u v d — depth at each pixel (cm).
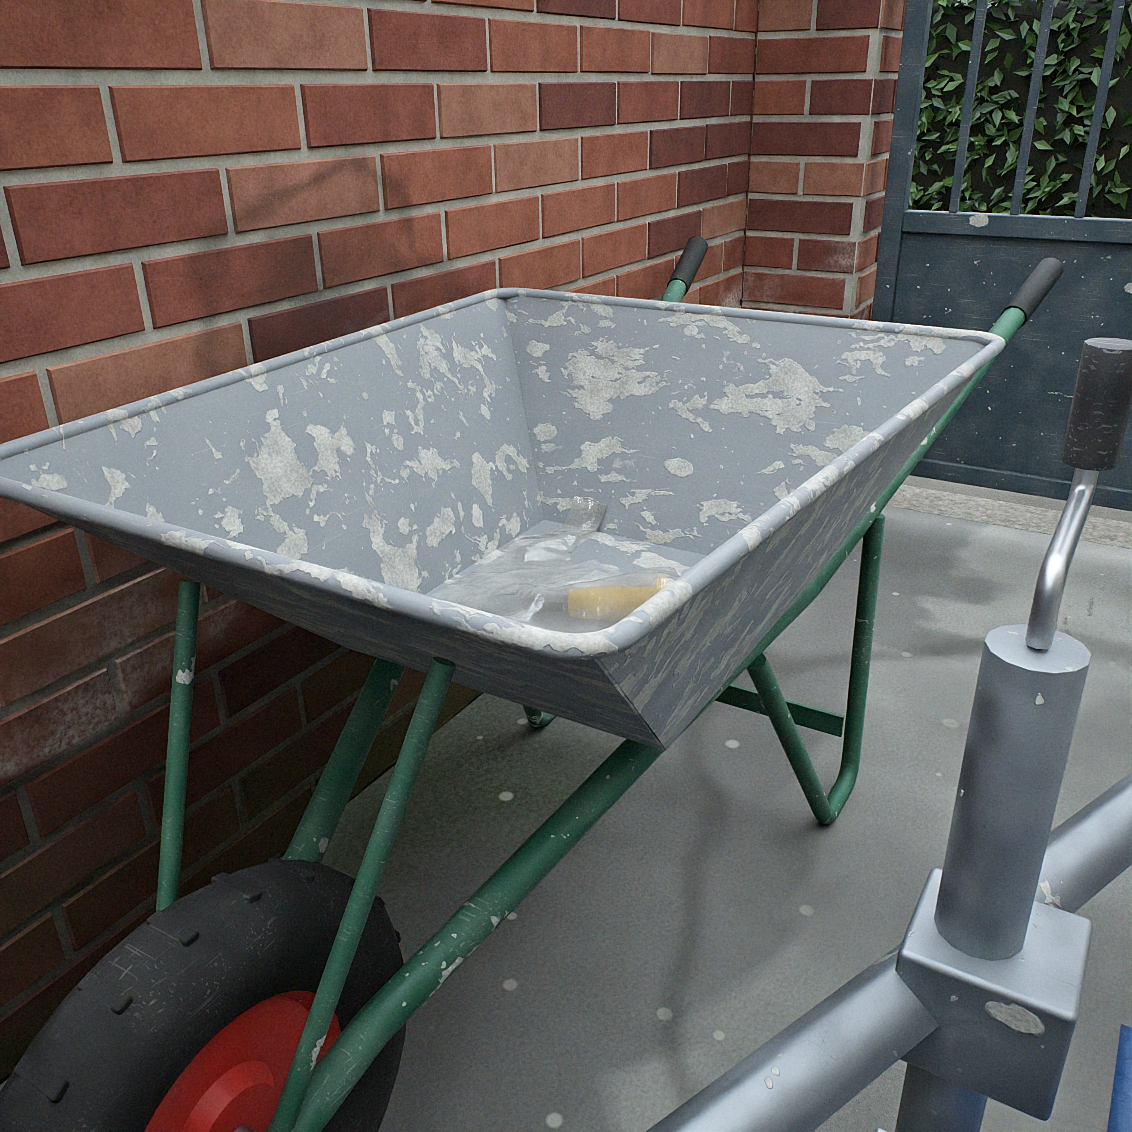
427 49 119.9
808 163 202.3
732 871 123.9
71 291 88.0
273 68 101.6
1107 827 67.3
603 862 125.6
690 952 112.4
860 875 123.0
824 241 206.3
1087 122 399.0
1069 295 192.0
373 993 81.3
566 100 146.9
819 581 117.6
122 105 88.5
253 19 98.2
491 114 132.7
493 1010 105.7
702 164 190.7
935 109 427.4
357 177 114.4
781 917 116.9
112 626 98.8
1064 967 54.1
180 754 75.8
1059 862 64.3
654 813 134.0
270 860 75.4
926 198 438.0
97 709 99.1
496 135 135.2
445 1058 100.5
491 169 135.1
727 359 122.5
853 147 196.9
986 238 195.7
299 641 122.1
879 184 207.0
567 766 143.5
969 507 229.4
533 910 118.5
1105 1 384.7
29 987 99.5
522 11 134.5
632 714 68.0
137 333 94.8
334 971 67.6
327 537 102.7
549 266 152.0
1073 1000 52.2
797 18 193.5
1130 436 195.6
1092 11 388.0
